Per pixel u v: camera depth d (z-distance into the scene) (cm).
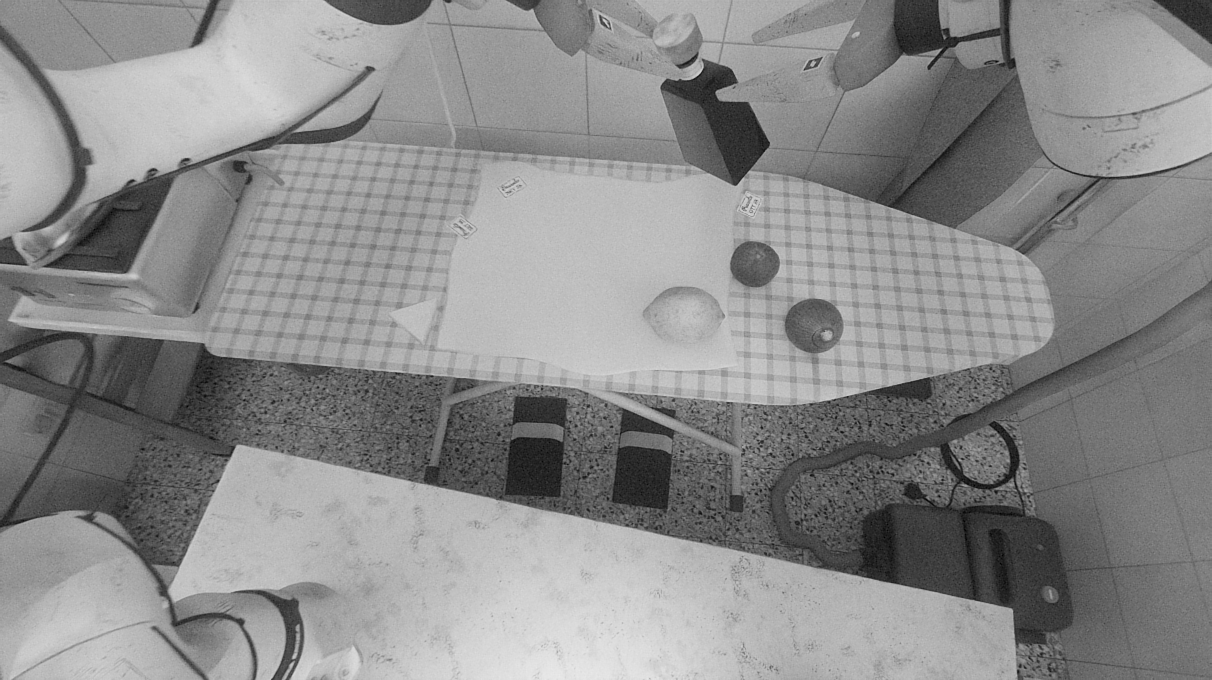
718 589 77.9
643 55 48.5
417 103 100.2
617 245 84.6
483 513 81.8
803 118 95.4
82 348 118.5
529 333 79.0
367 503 82.3
